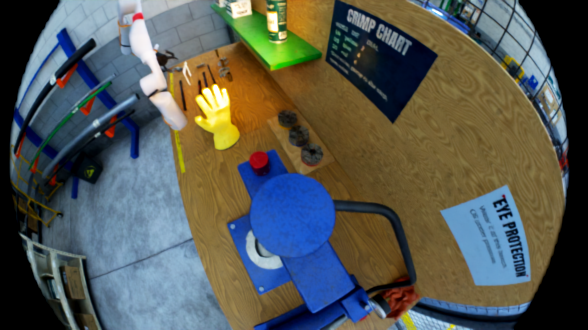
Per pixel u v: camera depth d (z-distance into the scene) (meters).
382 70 0.335
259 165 0.267
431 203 0.350
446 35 0.172
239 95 0.934
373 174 0.542
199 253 0.555
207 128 0.628
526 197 0.117
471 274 0.248
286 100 0.911
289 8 0.505
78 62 0.771
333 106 0.588
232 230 0.579
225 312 0.459
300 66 0.657
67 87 0.867
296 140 0.736
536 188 0.095
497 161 0.171
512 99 0.115
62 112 0.971
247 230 0.581
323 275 0.223
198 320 1.003
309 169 0.706
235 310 0.466
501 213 0.173
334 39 0.415
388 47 0.289
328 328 0.337
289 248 0.154
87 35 0.707
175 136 0.803
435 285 0.387
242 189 0.678
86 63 0.902
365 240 0.584
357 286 0.434
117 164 1.672
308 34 0.502
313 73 0.600
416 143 0.339
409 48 0.249
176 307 1.034
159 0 0.969
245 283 0.515
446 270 0.336
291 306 0.479
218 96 0.568
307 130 0.746
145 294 1.042
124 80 1.370
